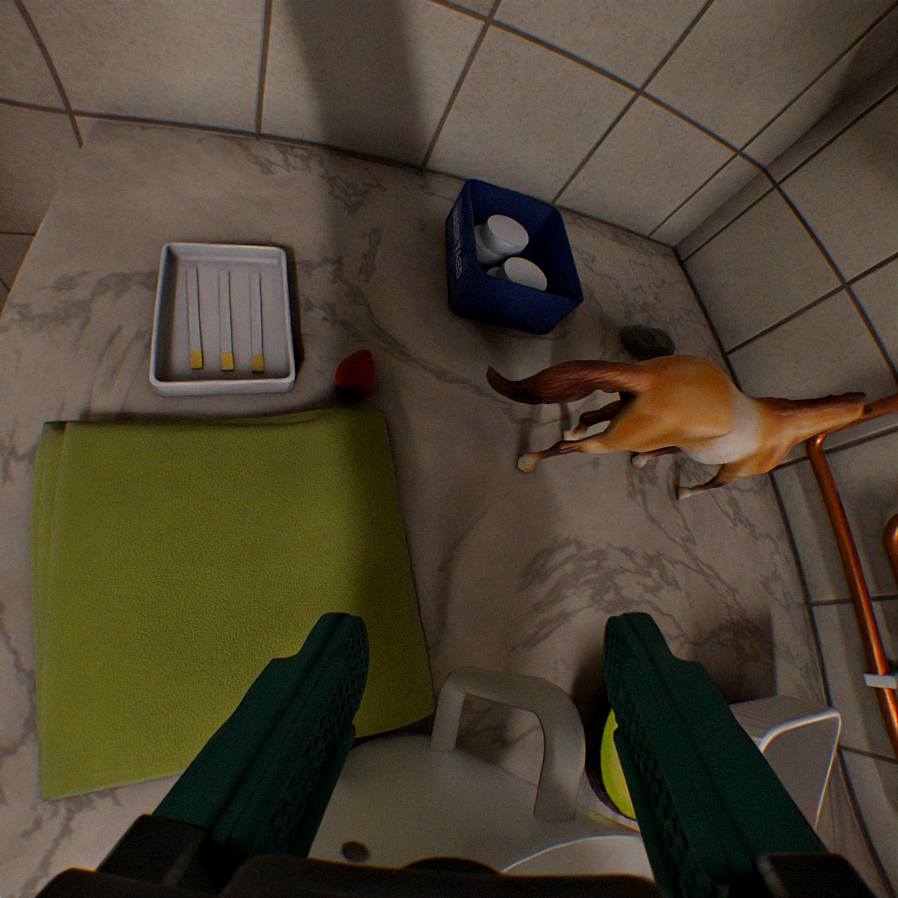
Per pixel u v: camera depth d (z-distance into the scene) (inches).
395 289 11.92
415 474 9.99
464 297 11.54
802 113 12.27
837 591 12.93
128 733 5.91
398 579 8.35
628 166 15.14
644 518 12.16
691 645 11.11
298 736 2.79
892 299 11.25
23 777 5.28
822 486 13.10
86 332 8.29
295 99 11.44
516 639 9.35
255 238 10.85
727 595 12.36
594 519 11.44
